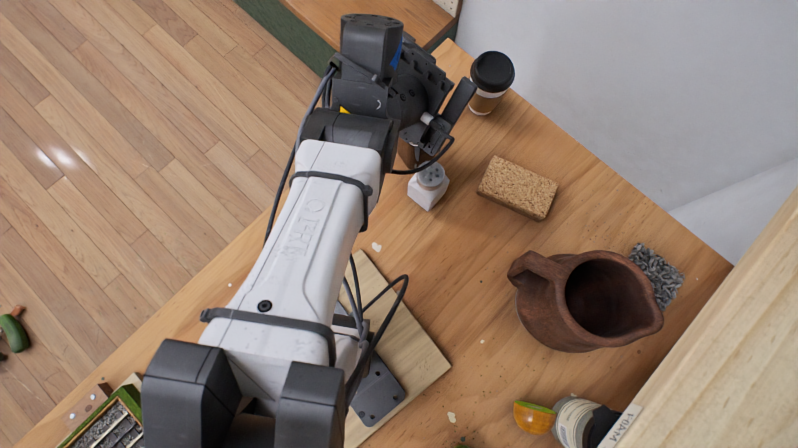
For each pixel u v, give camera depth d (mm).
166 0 1846
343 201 294
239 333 217
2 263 1568
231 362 221
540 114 726
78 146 1680
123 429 581
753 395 244
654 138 1152
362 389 598
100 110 1718
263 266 250
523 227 678
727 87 903
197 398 195
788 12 731
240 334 217
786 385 245
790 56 777
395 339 624
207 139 1688
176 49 1787
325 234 271
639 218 681
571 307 637
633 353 631
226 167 1659
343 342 432
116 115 1713
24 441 603
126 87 1743
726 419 241
